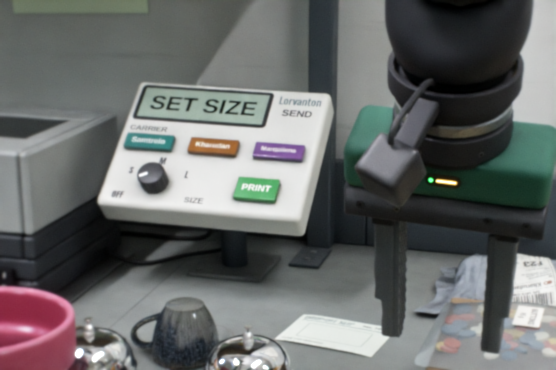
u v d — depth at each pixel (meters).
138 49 1.428
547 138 0.581
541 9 1.297
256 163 1.178
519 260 1.227
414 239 1.375
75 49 1.448
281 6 1.368
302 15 1.365
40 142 1.153
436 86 0.539
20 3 1.446
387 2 0.536
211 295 1.216
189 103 1.238
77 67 1.455
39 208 1.138
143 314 1.159
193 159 1.193
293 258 1.330
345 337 1.104
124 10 1.415
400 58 0.539
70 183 1.202
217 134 1.208
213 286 1.243
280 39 1.380
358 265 1.322
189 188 1.171
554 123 1.331
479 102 0.535
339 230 1.395
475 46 0.519
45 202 1.150
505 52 0.522
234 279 1.262
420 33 0.527
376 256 0.639
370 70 1.365
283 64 1.388
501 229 0.589
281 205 1.142
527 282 1.177
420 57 0.530
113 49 1.436
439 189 0.582
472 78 0.528
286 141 1.189
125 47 1.431
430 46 0.526
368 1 1.341
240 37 1.391
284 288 1.241
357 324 1.137
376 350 1.078
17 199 1.120
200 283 1.252
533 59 1.315
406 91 0.543
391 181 0.500
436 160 0.561
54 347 0.788
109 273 1.276
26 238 1.132
